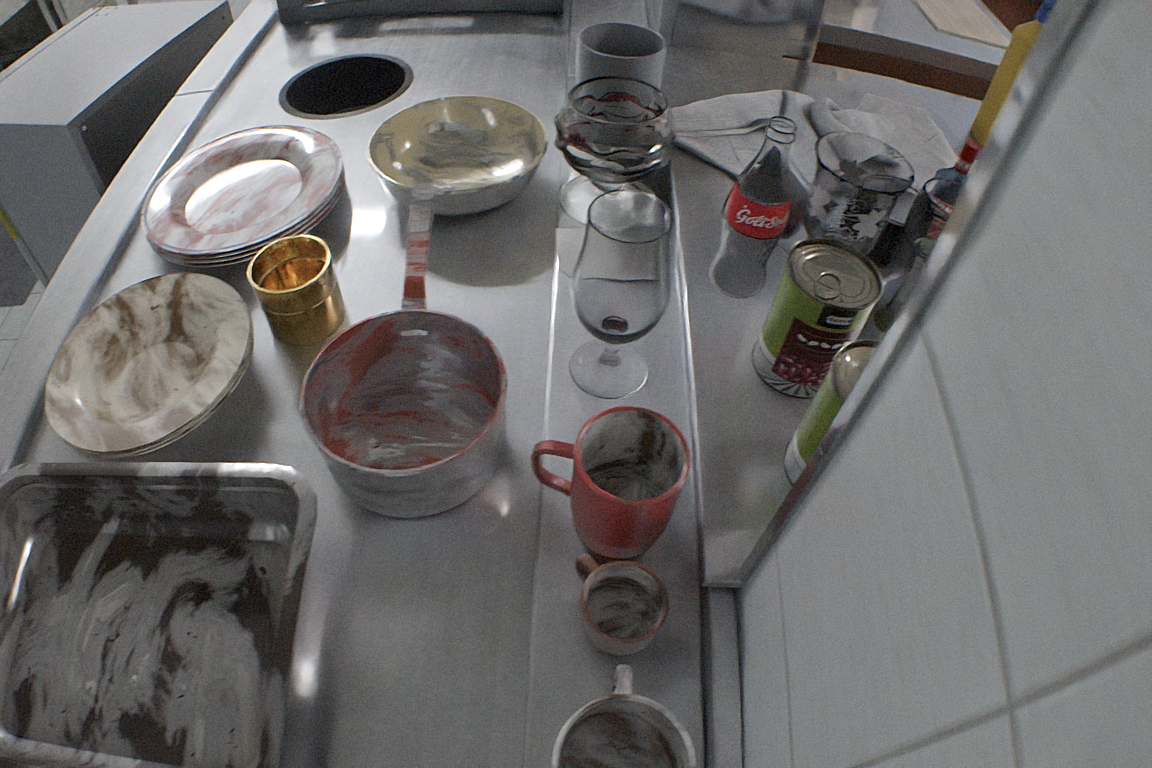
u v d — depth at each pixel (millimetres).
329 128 855
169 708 498
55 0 2310
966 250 212
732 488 523
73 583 546
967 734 201
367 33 999
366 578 555
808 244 503
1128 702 130
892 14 1052
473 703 509
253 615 536
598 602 515
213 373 600
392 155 784
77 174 1056
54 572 550
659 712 430
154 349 653
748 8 788
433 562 562
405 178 784
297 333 652
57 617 530
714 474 529
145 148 830
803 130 724
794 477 518
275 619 534
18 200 1184
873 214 499
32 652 515
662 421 490
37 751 472
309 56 966
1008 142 174
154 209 726
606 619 515
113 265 734
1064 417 163
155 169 802
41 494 547
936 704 224
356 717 503
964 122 897
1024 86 161
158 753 482
